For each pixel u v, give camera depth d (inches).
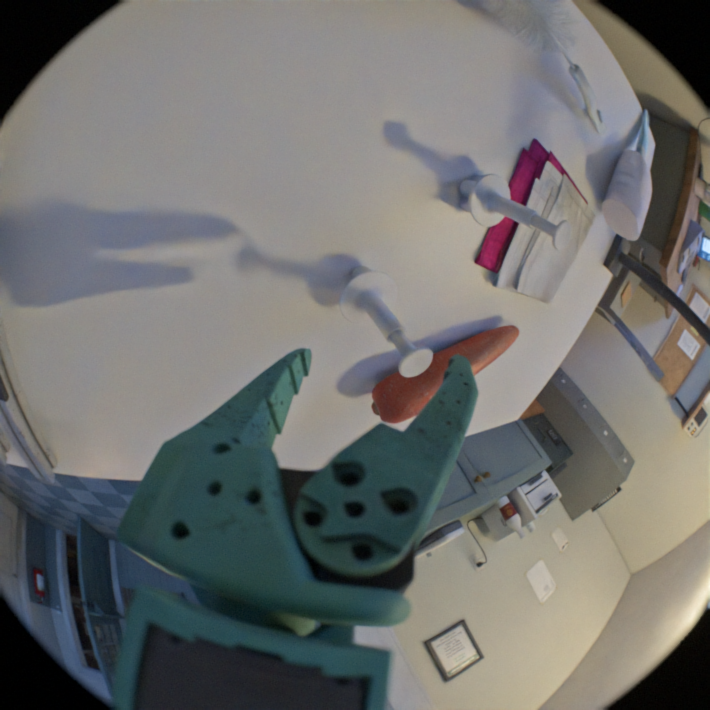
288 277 6.10
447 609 39.58
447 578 45.91
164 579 74.80
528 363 13.51
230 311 6.09
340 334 7.75
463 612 39.02
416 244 6.65
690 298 38.18
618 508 58.70
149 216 3.92
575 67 2.57
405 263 6.93
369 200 5.51
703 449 30.82
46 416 5.00
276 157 4.24
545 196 6.41
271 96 3.31
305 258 5.95
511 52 3.05
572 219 7.26
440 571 47.20
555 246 4.23
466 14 2.21
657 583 22.87
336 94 3.65
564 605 37.97
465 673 25.69
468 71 3.59
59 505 47.19
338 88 3.56
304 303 6.71
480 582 45.50
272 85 3.15
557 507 66.86
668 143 10.19
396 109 4.16
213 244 4.93
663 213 16.66
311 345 7.64
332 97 3.68
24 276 2.71
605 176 6.61
